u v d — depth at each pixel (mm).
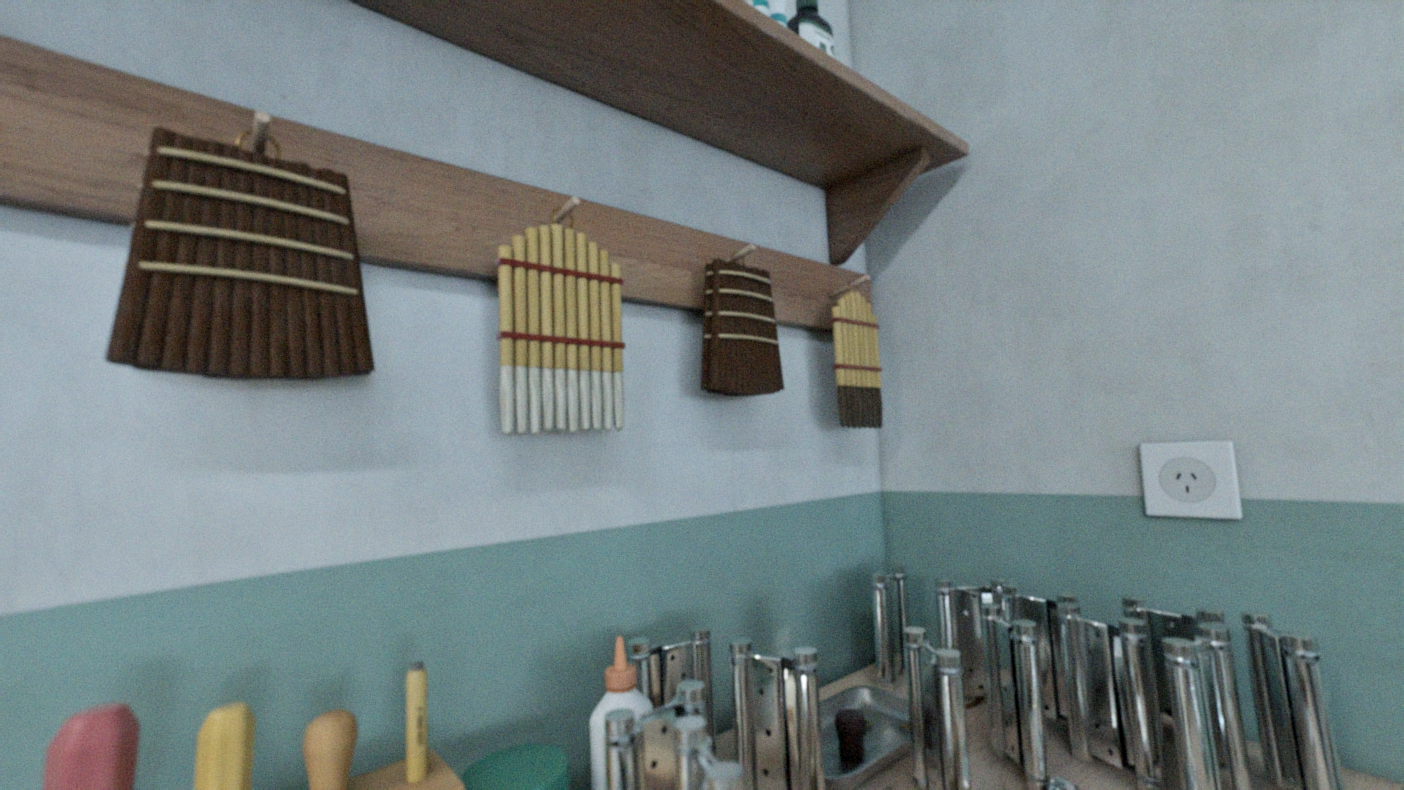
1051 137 799
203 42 460
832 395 924
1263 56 648
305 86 499
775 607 800
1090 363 759
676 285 713
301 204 425
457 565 541
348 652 480
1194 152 686
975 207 875
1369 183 590
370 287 516
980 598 746
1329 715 501
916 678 556
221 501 440
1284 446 625
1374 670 581
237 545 443
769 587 796
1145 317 716
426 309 545
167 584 418
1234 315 656
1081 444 764
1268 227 639
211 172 395
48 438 390
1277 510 627
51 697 382
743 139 789
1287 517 622
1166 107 707
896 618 836
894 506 964
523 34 574
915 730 554
